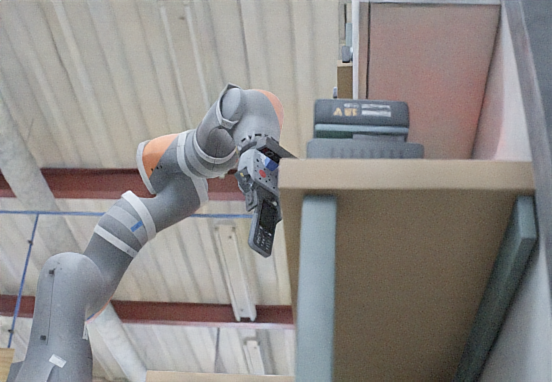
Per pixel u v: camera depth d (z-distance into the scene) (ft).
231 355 28.140
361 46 3.562
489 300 3.191
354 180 2.749
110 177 18.636
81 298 6.447
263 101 6.208
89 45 15.374
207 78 14.670
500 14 3.328
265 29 14.804
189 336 26.931
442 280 3.255
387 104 3.127
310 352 2.445
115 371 30.406
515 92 3.060
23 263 23.272
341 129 3.075
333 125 3.085
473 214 2.828
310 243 2.661
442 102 3.834
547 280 2.374
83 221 20.981
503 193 2.708
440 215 2.845
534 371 2.639
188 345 27.358
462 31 3.429
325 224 2.698
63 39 15.042
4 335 28.273
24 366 6.161
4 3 14.267
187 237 21.338
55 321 6.291
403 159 2.944
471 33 3.435
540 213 2.490
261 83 15.850
